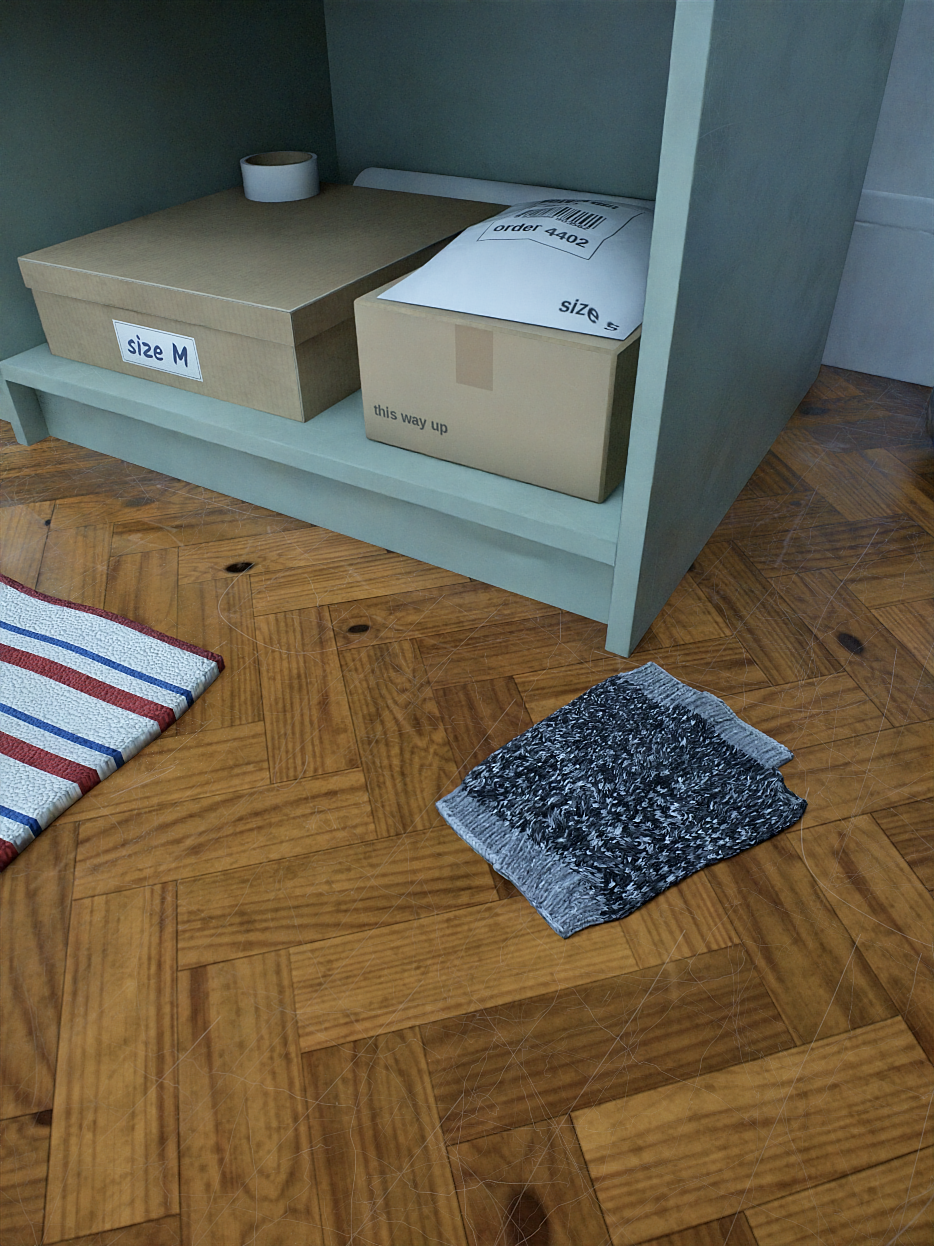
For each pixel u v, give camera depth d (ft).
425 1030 1.465
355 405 2.599
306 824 1.807
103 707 2.027
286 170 3.160
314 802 1.852
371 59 3.672
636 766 1.860
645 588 2.113
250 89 3.463
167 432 2.820
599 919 1.611
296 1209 1.253
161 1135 1.334
